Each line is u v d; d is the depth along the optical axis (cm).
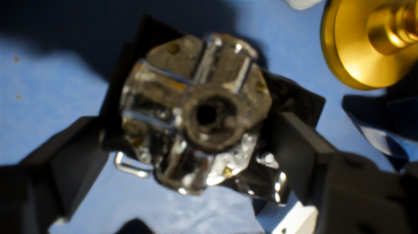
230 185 10.6
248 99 8.9
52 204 6.3
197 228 16.5
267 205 17.2
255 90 9.8
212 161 8.1
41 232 5.9
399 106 18.3
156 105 7.2
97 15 13.9
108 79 14.3
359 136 18.8
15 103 13.4
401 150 15.9
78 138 7.5
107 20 14.0
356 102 18.5
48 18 13.3
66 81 13.8
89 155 8.2
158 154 9.1
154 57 8.7
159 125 7.7
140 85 7.0
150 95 7.1
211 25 15.4
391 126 19.4
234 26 15.7
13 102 13.3
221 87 6.4
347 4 16.0
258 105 9.8
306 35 17.0
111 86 9.0
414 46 17.4
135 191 15.3
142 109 7.2
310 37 17.0
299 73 17.1
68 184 6.9
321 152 6.9
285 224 14.9
